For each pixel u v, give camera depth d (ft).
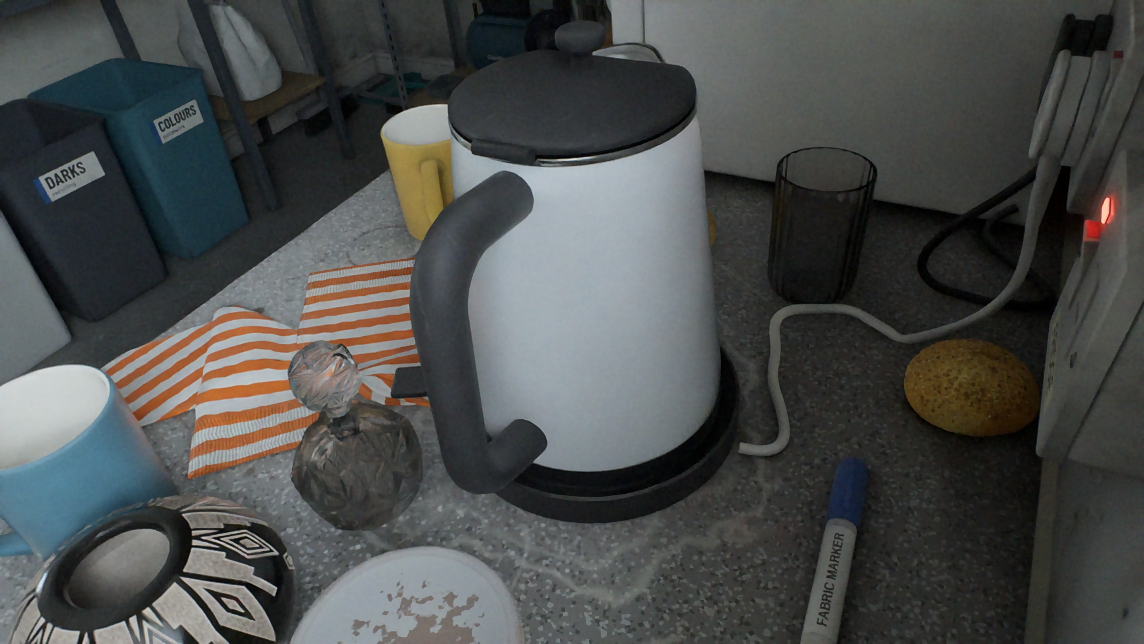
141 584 1.330
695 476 1.428
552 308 1.195
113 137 7.018
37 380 1.398
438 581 1.003
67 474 1.259
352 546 1.428
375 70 11.421
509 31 8.747
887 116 1.967
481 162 1.115
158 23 8.373
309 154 9.552
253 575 1.147
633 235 1.136
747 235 2.117
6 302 6.353
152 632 1.036
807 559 1.335
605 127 1.062
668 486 1.395
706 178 2.375
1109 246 0.860
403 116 2.161
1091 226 0.951
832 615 1.194
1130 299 0.786
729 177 2.369
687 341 1.307
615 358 1.246
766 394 1.647
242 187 9.010
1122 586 0.902
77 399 1.444
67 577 1.097
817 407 1.607
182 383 1.804
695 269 1.259
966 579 1.283
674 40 2.116
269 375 1.773
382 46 11.195
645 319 1.224
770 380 1.622
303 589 1.365
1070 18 1.408
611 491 1.410
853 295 1.882
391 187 2.485
